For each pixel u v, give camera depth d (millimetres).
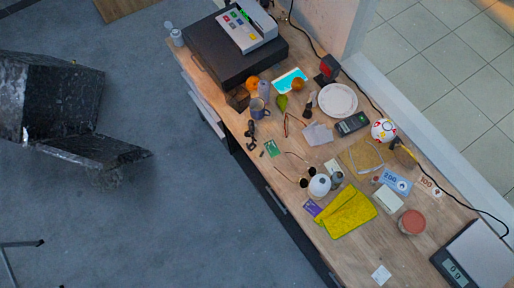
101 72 2570
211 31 1788
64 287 2259
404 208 1548
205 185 2554
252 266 2336
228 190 2542
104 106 2801
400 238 1496
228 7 1854
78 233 2399
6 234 2386
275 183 1585
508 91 2925
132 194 2517
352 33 1657
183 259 2345
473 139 2739
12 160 2604
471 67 3017
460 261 1401
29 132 2057
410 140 1694
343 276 1431
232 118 1713
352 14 1535
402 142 1669
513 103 2879
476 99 2887
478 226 1459
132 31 3110
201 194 2527
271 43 1763
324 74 1709
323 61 1650
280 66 1836
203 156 2644
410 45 3099
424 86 2929
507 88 2937
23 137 2011
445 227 1517
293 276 2314
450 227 1517
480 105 2865
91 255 2343
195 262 2339
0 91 1969
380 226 1515
